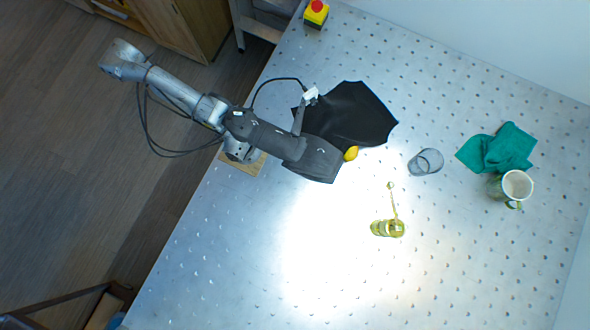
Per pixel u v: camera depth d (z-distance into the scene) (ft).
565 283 2.995
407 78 3.427
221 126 2.274
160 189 6.106
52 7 6.930
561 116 3.331
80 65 6.646
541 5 2.605
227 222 3.125
